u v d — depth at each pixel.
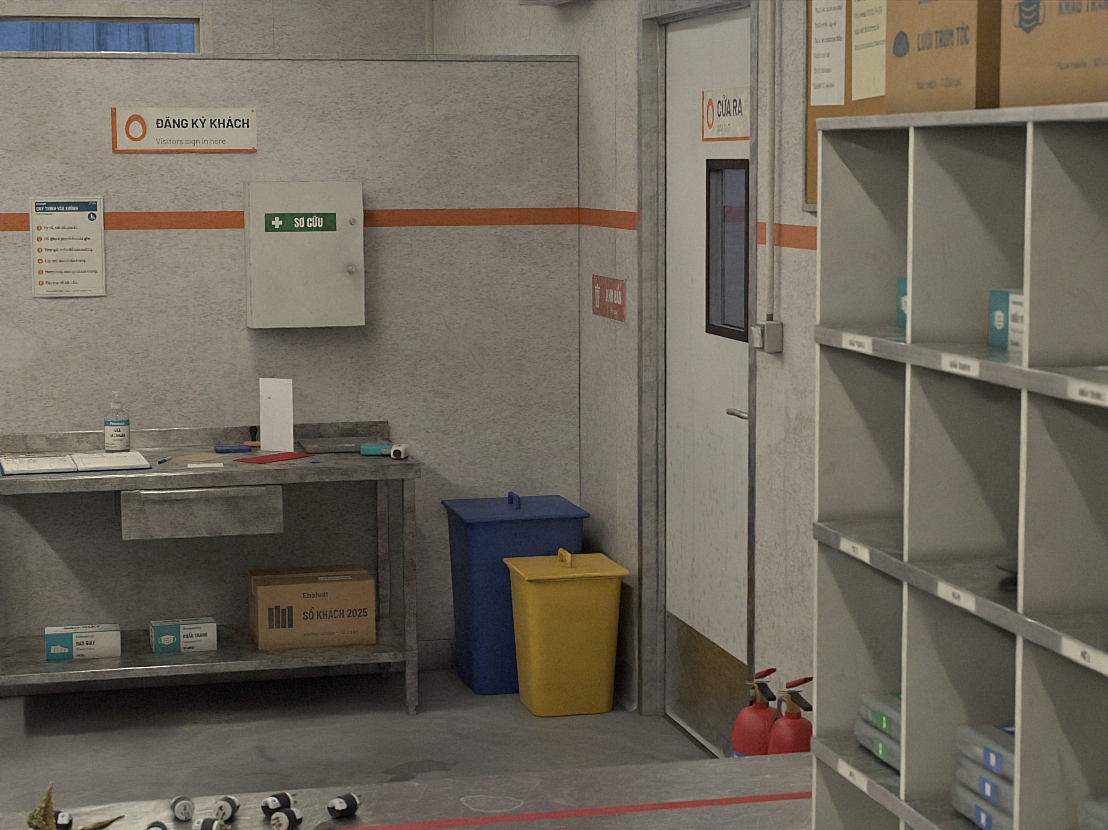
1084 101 2.899
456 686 7.031
